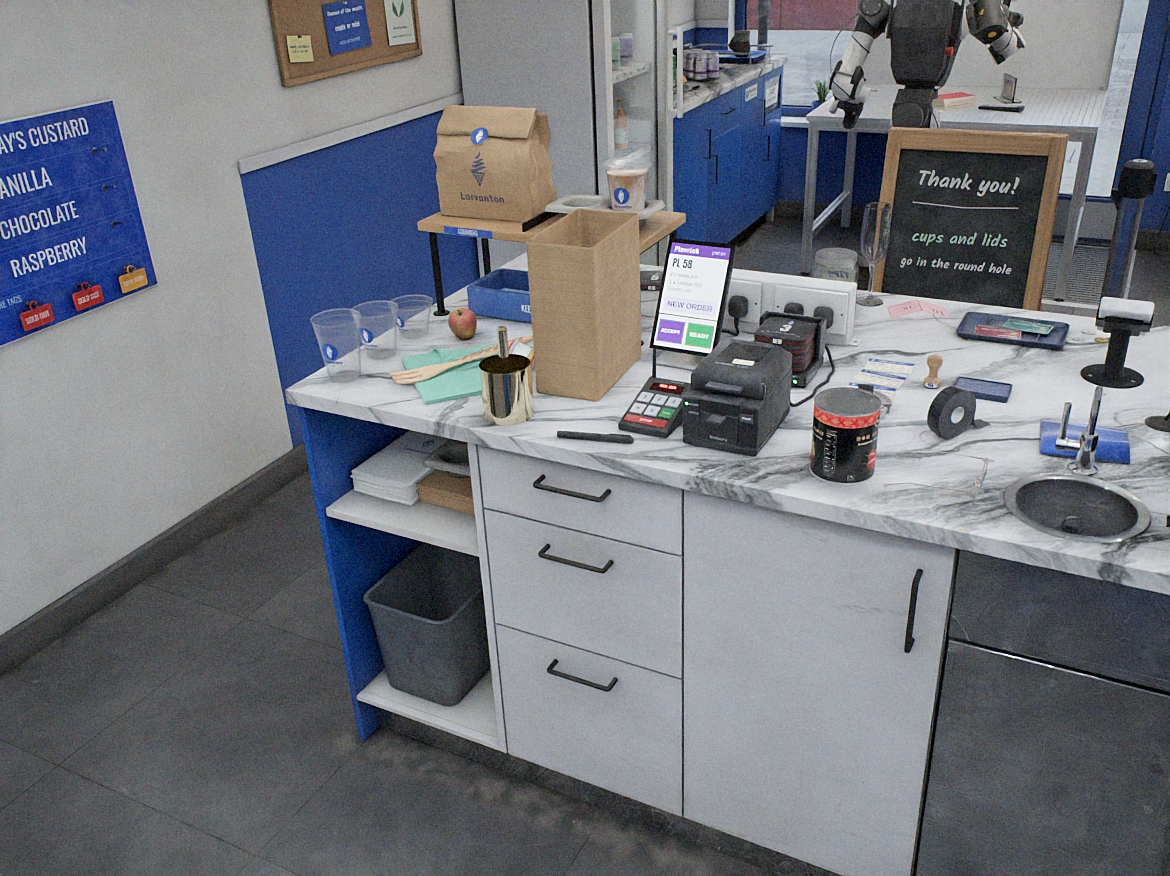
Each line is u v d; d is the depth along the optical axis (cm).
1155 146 514.5
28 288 259.5
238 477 336.0
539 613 199.3
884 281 358.5
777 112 574.5
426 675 231.3
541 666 205.4
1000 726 162.4
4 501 265.0
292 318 344.9
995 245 341.2
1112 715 152.8
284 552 317.9
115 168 275.1
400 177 382.0
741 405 167.5
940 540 151.0
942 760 170.2
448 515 212.2
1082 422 176.7
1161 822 156.6
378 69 360.9
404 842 218.3
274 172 326.3
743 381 168.8
